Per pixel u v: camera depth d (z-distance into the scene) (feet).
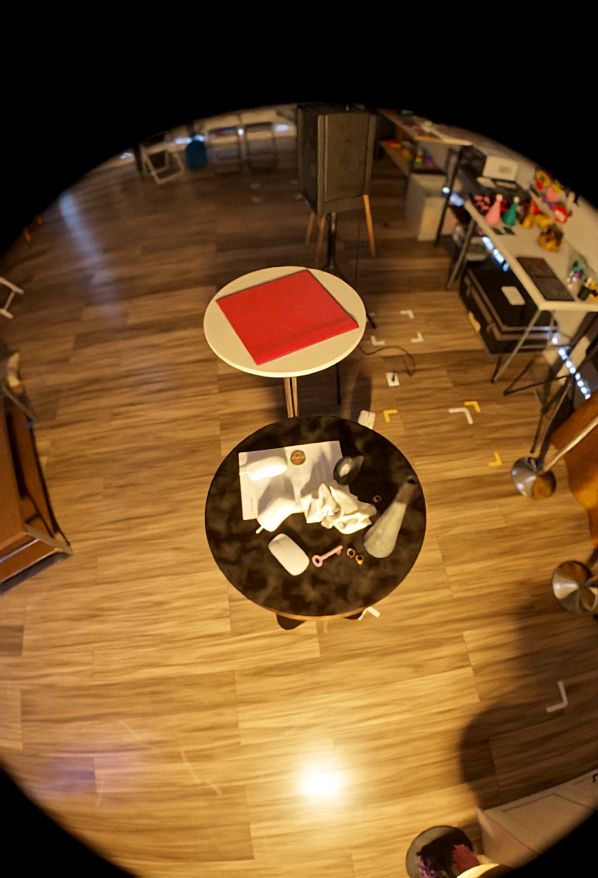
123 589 6.327
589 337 7.213
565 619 6.140
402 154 11.781
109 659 5.844
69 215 12.102
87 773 5.101
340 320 4.073
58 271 10.296
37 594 6.251
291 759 5.304
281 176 12.625
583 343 7.427
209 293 9.524
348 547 3.015
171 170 13.313
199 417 7.822
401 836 4.845
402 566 2.953
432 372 8.380
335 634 6.063
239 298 4.245
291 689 5.718
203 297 9.457
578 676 5.744
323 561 2.966
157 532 6.764
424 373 8.363
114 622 6.093
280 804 5.040
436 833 4.806
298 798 5.078
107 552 6.597
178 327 8.978
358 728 5.490
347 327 4.029
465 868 4.001
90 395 8.103
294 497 3.194
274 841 4.818
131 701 5.590
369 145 4.371
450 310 9.299
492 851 4.353
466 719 5.525
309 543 3.027
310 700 5.654
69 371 8.431
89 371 8.412
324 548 3.010
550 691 5.662
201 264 10.104
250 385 8.182
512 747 5.332
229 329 4.043
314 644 5.998
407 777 5.195
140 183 12.886
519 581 6.425
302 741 5.411
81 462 7.374
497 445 7.585
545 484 7.069
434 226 10.346
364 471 3.304
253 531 3.066
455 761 5.275
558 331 8.125
